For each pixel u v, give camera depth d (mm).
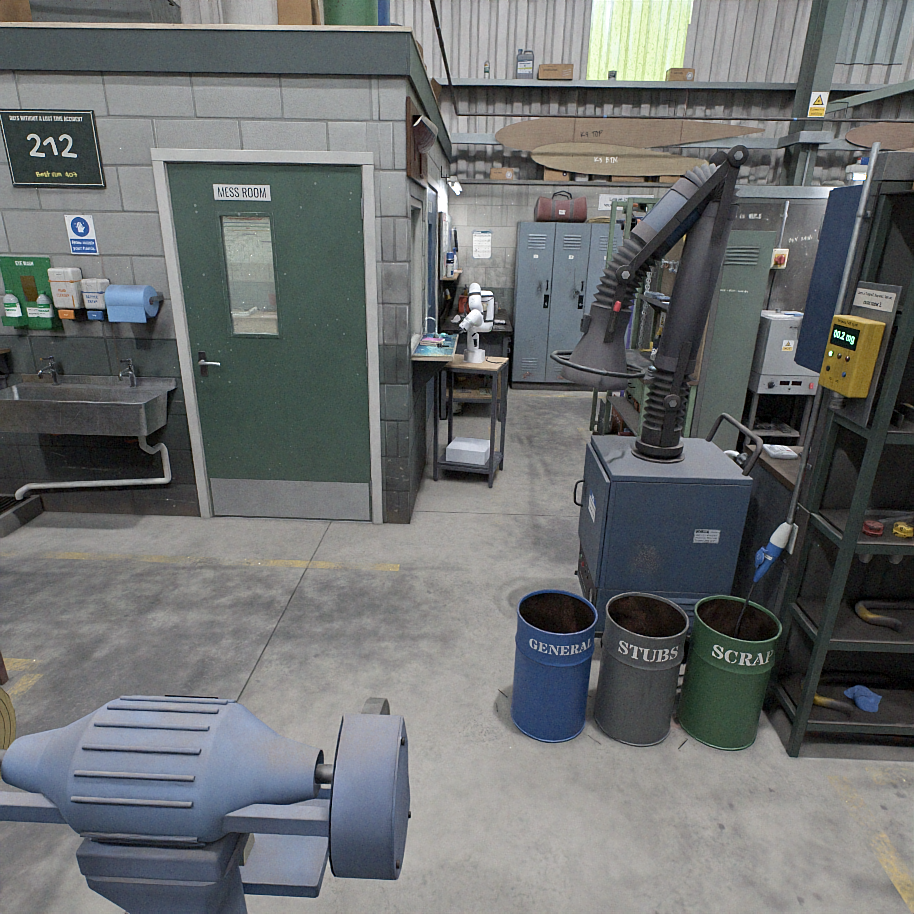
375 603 3074
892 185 1801
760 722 2370
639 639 2101
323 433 3724
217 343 3557
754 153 6960
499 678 2575
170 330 3541
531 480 4644
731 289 4078
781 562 2344
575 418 6228
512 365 7243
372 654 2704
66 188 3297
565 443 5479
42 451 3834
